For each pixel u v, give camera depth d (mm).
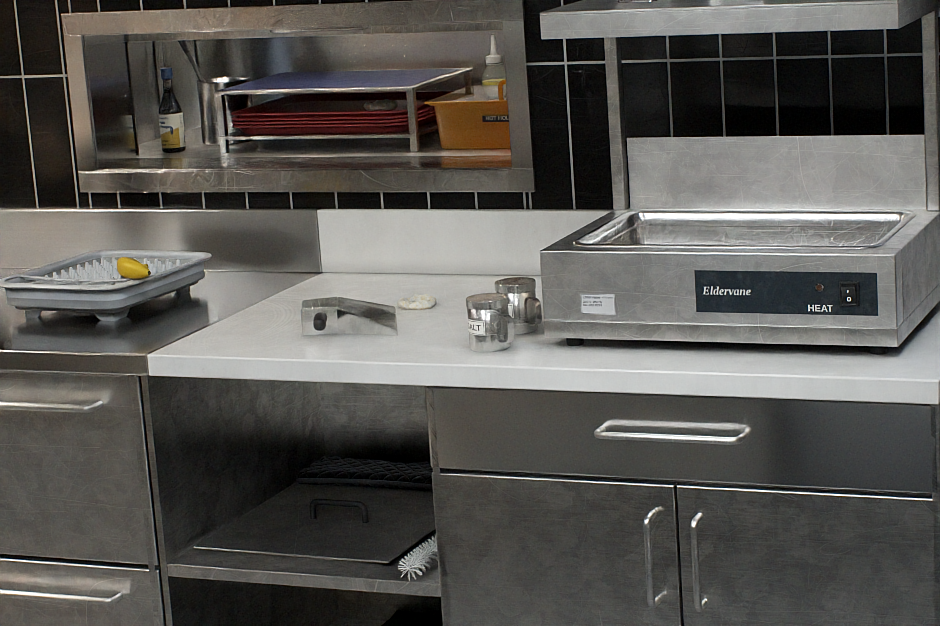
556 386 3662
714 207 4023
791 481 3572
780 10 3571
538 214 4367
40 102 4780
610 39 4009
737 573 3644
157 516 4063
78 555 4151
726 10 3605
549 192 4372
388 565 3981
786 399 3547
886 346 3556
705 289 3651
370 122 4709
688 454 3631
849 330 3573
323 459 4581
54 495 4141
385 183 4491
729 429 3593
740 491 3610
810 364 3559
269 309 4263
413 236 4483
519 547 3789
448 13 4356
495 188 4401
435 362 3748
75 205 4804
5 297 4560
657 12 3651
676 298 3675
